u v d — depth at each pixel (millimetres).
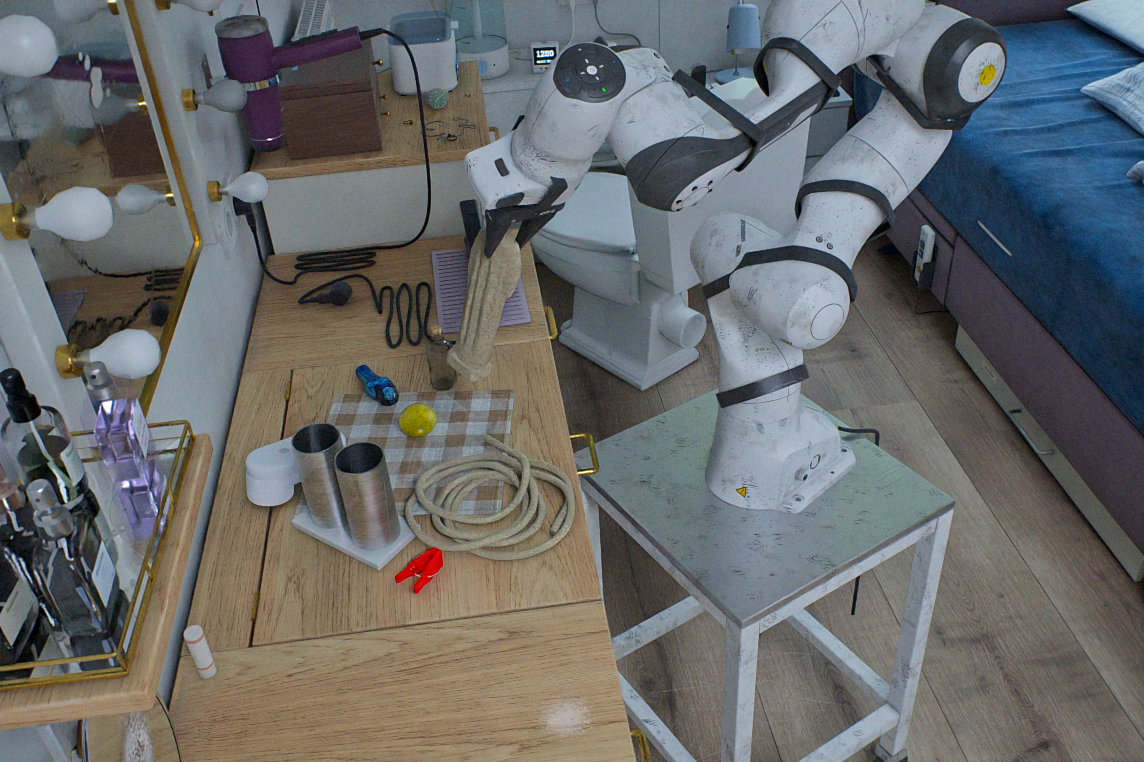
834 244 1287
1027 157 2500
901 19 1188
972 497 2443
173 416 1327
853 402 2757
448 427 1517
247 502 1411
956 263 2776
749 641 1364
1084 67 2969
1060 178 2404
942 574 2257
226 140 1802
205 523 1410
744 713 1447
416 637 1206
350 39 1678
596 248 2679
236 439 1524
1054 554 2285
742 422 1436
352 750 1089
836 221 1293
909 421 2680
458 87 2180
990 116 2706
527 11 3239
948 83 1206
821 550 1424
